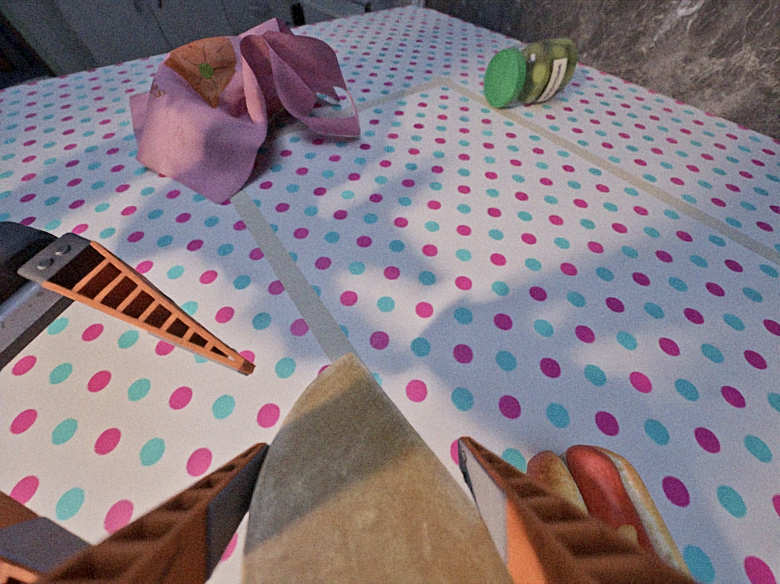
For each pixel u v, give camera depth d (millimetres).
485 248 230
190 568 55
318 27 547
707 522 134
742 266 223
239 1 1329
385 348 182
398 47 488
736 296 207
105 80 407
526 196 268
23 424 155
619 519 98
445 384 170
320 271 216
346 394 101
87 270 100
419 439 93
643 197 269
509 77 319
